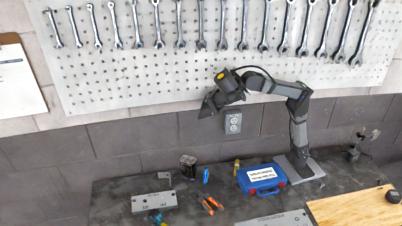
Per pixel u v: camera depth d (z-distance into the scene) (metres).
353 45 1.089
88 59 0.901
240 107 1.222
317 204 1.210
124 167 1.310
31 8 0.748
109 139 1.179
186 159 1.265
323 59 1.111
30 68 0.881
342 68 1.162
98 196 1.230
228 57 1.021
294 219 1.115
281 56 1.064
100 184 1.285
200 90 1.095
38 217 1.408
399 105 1.437
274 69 1.099
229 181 1.311
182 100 1.108
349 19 0.987
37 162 1.166
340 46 1.081
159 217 1.092
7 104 0.945
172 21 0.901
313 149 1.529
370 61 1.164
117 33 0.857
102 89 0.992
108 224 1.120
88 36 0.848
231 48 0.998
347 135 1.512
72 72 0.917
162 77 1.019
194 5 0.861
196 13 0.881
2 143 1.055
